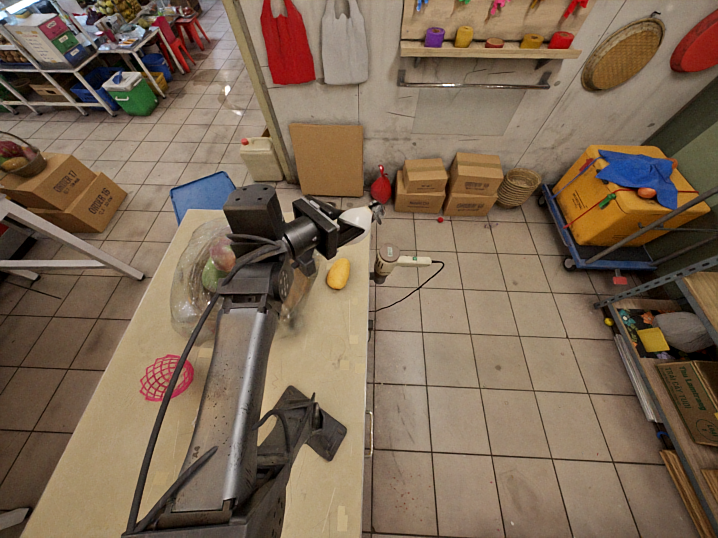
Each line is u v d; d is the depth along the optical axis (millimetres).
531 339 1490
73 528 514
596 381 1376
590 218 1522
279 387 641
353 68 1323
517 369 1408
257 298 290
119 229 1912
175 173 2221
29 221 1118
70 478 553
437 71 1356
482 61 1308
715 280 1134
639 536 1077
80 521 519
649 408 1278
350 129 1630
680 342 1270
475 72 1353
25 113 2699
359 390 637
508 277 1695
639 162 1351
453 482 1167
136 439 588
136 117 2654
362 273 804
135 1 2880
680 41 1202
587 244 1601
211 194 1660
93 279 1701
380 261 846
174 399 629
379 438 1252
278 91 1482
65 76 2599
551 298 1619
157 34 2824
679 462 1146
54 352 1464
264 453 333
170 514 195
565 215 1720
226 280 277
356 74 1350
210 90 2922
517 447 1231
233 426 226
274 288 298
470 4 1109
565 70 1328
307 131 1652
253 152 1908
